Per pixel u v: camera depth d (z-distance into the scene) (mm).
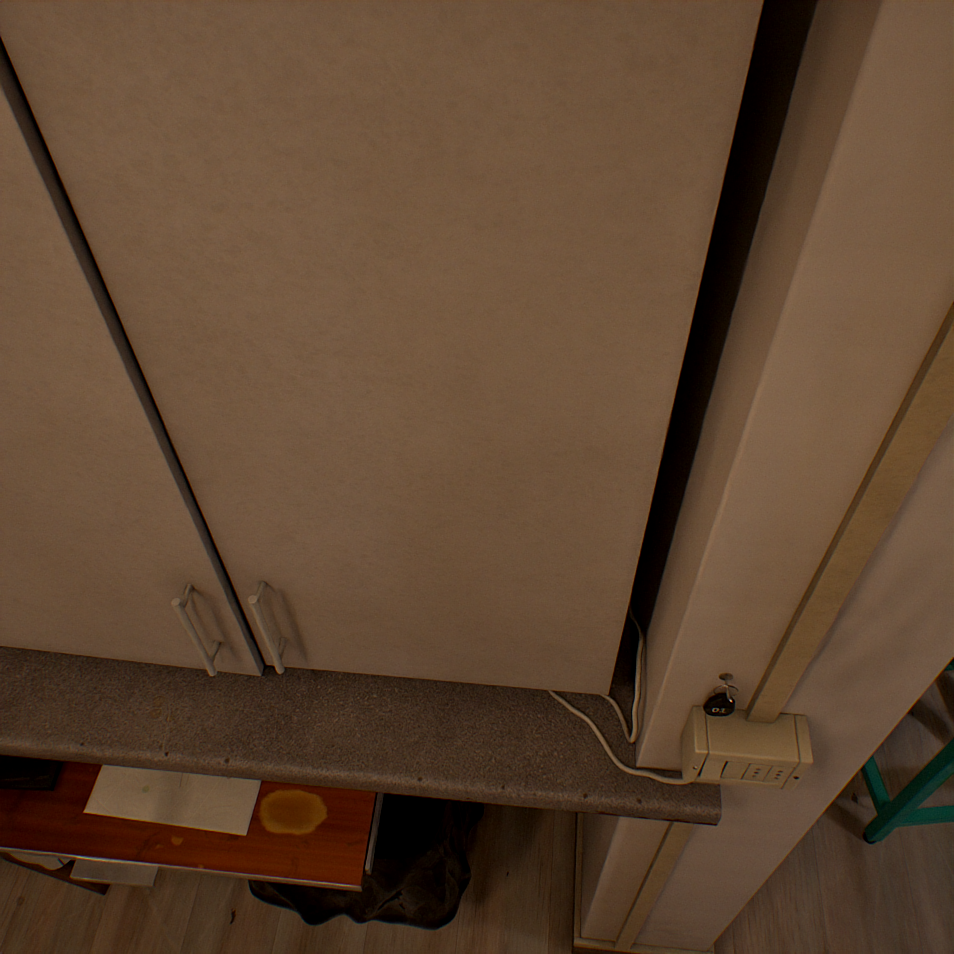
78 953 1887
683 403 907
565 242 604
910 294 517
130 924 1920
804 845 1988
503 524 862
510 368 700
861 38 425
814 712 933
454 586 959
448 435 770
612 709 1139
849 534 672
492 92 528
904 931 1875
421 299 656
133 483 856
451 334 679
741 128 703
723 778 962
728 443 670
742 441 629
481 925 1902
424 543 901
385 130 554
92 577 1012
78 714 1153
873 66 420
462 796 1096
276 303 674
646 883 1414
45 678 1186
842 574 713
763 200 608
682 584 837
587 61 508
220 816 1185
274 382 742
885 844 1985
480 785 1083
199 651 1038
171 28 519
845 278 513
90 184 609
